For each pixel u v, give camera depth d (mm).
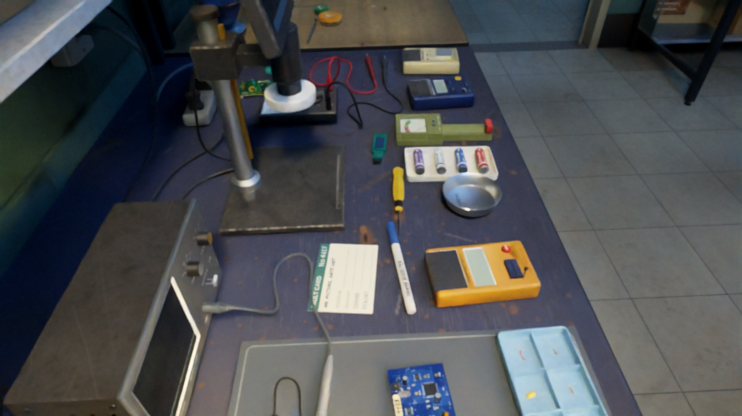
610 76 2549
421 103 852
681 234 1659
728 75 2533
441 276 540
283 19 515
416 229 635
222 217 641
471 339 506
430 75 969
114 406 342
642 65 2640
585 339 506
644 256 1586
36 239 635
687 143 2070
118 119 863
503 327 519
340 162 727
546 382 466
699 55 2721
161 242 450
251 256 604
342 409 452
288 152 750
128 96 928
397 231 633
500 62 2701
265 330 522
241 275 581
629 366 1291
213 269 543
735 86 2442
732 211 1742
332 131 819
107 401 339
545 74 2580
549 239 617
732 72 2558
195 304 482
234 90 589
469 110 863
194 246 486
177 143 801
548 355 488
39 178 673
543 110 2300
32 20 409
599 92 2421
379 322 527
